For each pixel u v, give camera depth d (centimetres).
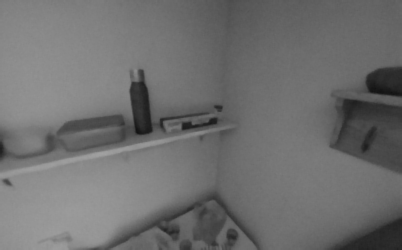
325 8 43.7
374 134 38.7
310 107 55.4
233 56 85.5
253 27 69.6
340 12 40.7
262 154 81.1
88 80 57.1
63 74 51.5
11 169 35.8
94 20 51.1
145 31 62.6
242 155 95.6
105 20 53.0
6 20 37.4
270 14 60.7
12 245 57.3
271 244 85.8
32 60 44.8
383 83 26.1
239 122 92.4
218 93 99.1
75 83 54.8
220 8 78.3
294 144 64.0
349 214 48.8
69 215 69.6
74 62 52.3
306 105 56.6
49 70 48.6
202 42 79.9
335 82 46.5
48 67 48.1
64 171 62.5
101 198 77.1
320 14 45.4
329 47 45.7
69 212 69.2
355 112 42.1
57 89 52.0
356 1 36.8
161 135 64.5
